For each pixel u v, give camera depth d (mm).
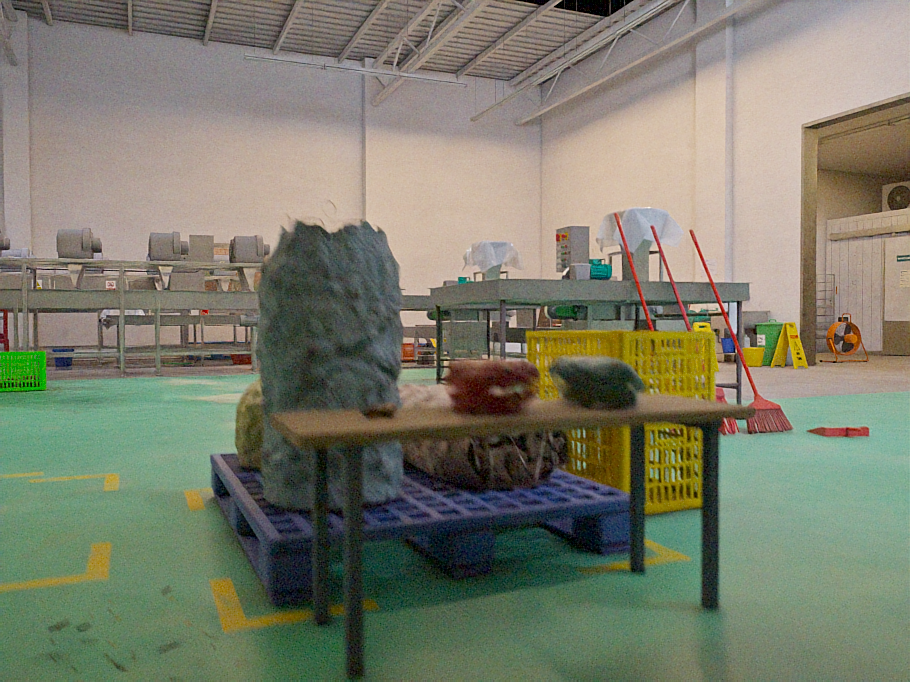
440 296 5125
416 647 1451
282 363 1888
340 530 1726
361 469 1320
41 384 7113
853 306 14258
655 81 13323
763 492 2751
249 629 1539
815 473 3089
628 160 14086
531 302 5604
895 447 3714
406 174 15886
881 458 3419
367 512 1922
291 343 1876
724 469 3181
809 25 10273
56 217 13378
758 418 4194
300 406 1878
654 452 2427
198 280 11722
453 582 1812
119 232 13778
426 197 16071
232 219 14542
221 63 14396
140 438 4109
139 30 13908
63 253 8748
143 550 2079
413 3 12782
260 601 1694
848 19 9712
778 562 1952
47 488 2868
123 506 2581
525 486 2170
